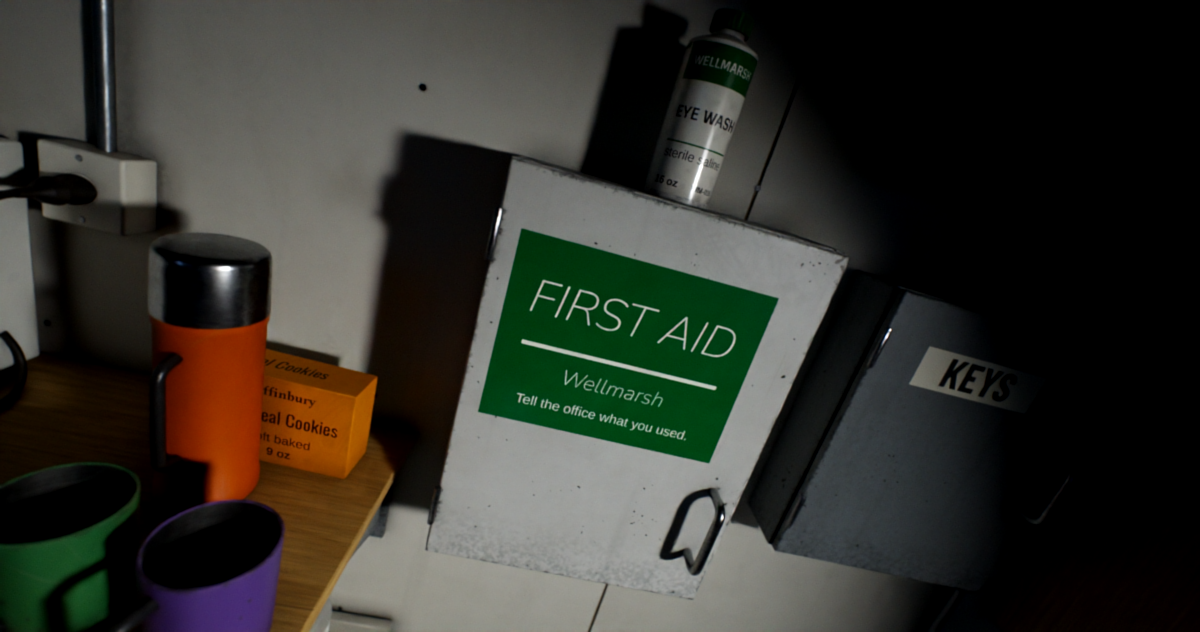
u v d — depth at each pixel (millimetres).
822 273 457
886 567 639
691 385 490
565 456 512
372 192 557
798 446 626
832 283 461
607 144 549
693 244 443
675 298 459
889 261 605
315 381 513
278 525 358
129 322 596
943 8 516
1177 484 613
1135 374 672
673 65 525
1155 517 625
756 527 734
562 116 538
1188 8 525
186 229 563
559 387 485
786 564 761
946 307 521
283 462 531
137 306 590
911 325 527
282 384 501
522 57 518
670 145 462
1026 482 602
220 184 548
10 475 433
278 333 608
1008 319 532
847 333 587
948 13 518
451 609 767
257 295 408
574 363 477
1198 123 565
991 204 587
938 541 628
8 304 522
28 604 307
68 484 357
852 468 586
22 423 490
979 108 550
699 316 466
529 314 459
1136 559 633
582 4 504
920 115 550
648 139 549
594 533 547
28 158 532
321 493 511
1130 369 555
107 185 497
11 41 496
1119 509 663
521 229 433
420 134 539
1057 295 629
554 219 431
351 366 626
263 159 541
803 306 467
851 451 577
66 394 543
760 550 749
